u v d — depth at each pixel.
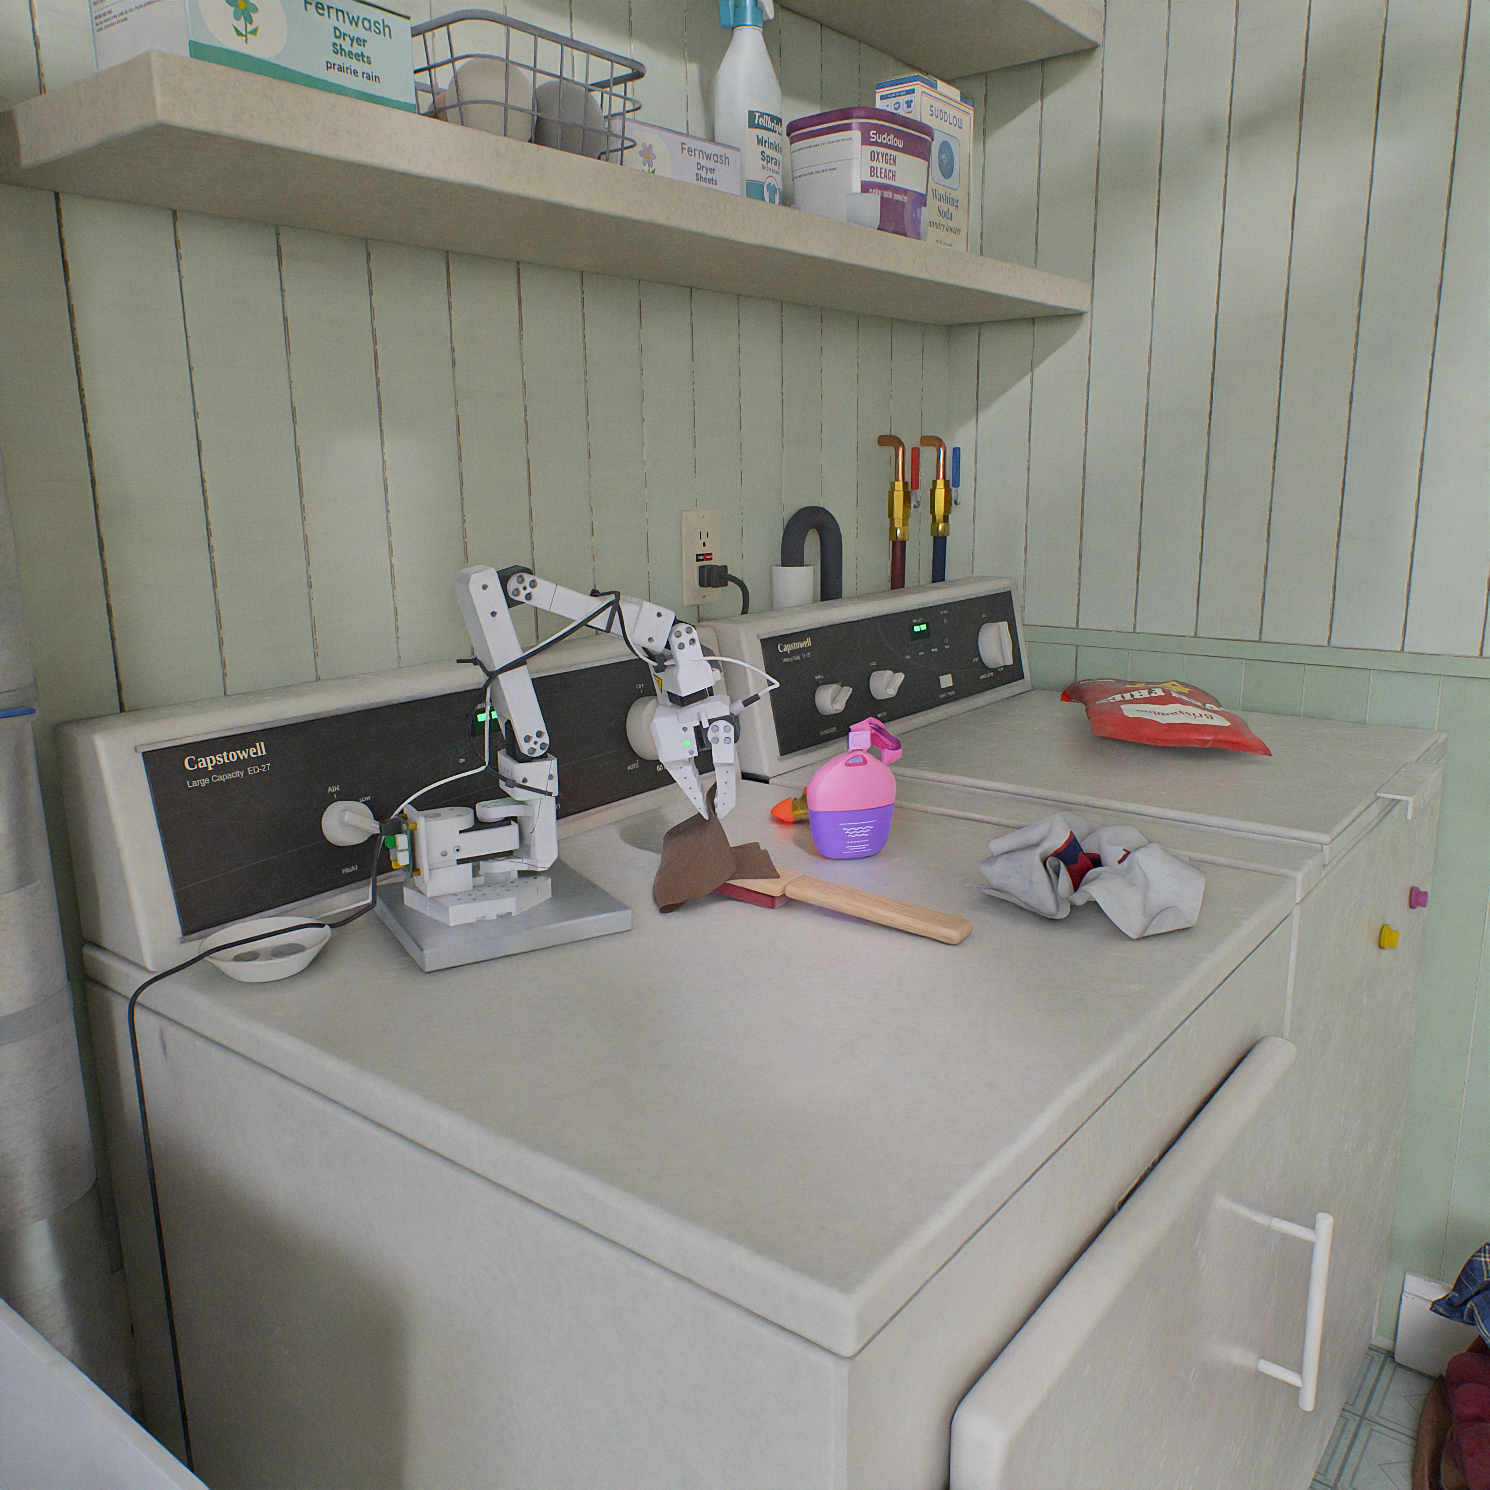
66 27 0.900
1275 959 1.030
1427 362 1.544
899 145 1.395
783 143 1.553
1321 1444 1.556
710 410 1.508
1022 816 1.242
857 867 1.093
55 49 0.896
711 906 1.002
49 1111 0.840
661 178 1.055
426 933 0.906
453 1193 0.694
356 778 1.020
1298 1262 1.261
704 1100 0.698
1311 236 1.597
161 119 0.728
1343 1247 1.456
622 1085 0.716
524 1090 0.712
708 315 1.484
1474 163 1.477
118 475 0.969
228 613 1.054
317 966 0.893
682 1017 0.802
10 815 0.798
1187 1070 0.873
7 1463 0.627
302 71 0.816
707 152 1.231
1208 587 1.758
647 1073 0.729
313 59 0.822
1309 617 1.683
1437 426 1.550
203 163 0.827
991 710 1.698
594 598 0.941
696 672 0.989
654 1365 0.613
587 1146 0.652
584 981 0.861
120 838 0.876
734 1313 0.572
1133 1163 0.805
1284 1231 0.979
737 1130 0.666
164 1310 0.973
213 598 1.042
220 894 0.925
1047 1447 0.645
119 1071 0.942
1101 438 1.812
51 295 0.915
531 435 1.292
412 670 1.116
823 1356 0.543
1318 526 1.655
